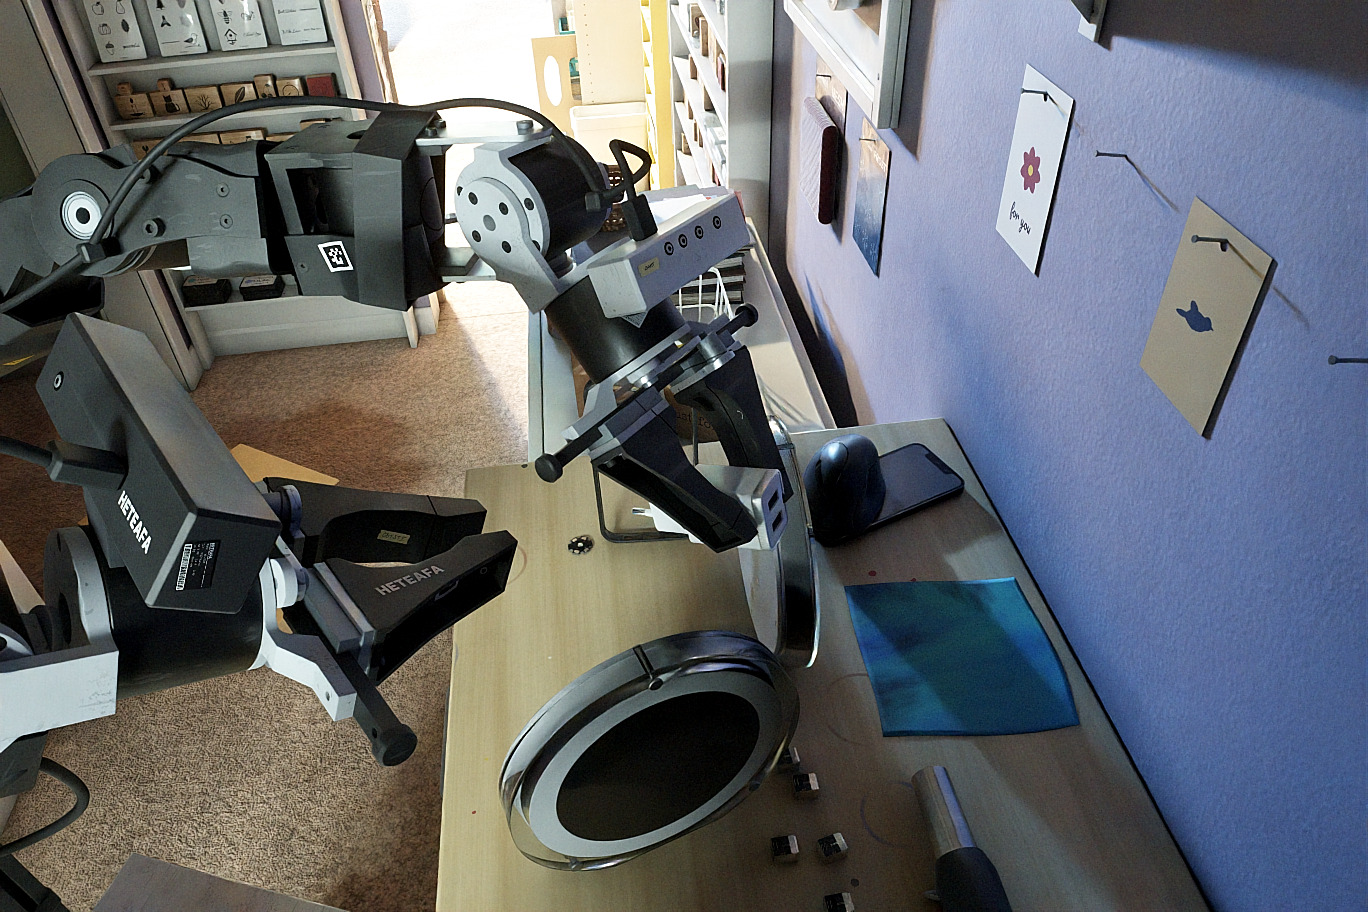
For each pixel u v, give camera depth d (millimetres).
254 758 1664
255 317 2613
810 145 1233
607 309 410
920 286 943
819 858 578
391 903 1459
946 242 861
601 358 454
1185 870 563
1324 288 414
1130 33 538
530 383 1265
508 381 2528
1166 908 546
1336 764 435
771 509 481
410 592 330
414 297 471
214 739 1696
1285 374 445
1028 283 707
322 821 1569
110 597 271
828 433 896
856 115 1092
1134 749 622
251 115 2200
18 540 2108
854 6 981
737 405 492
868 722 652
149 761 1662
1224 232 476
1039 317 695
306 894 1472
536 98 4194
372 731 286
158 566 232
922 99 879
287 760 1660
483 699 675
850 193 1154
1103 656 653
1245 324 468
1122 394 593
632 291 397
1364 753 417
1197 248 499
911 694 668
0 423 2454
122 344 297
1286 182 429
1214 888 544
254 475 1922
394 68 4596
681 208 1448
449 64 4611
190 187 438
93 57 2119
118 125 2169
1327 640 435
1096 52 576
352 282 464
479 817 605
